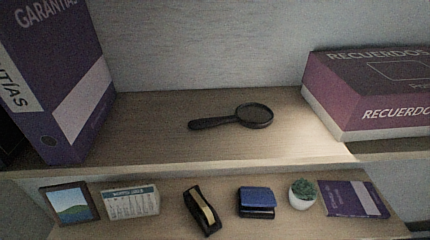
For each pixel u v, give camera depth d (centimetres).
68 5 36.4
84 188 62.5
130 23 47.0
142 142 42.3
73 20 37.7
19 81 27.8
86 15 42.1
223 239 64.4
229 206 72.5
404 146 40.7
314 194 67.5
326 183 76.4
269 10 46.8
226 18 47.4
